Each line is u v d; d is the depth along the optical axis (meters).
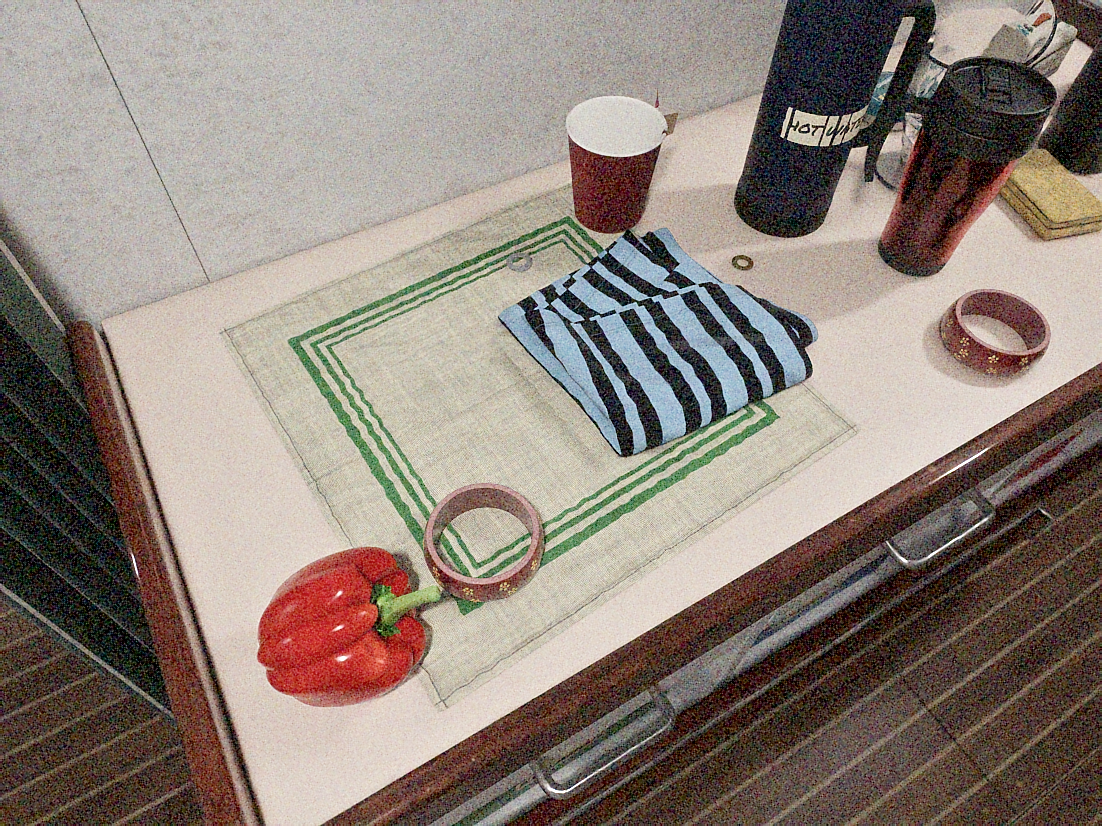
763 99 0.655
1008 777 1.257
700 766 1.259
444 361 0.624
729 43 0.791
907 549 1.026
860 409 0.602
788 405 0.602
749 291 0.679
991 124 0.559
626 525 0.537
